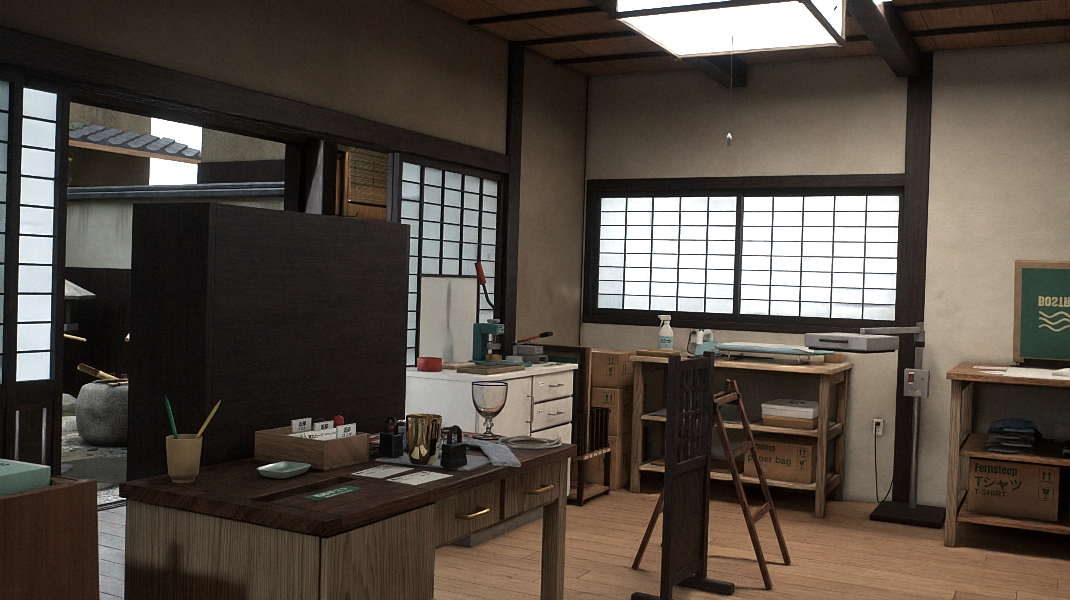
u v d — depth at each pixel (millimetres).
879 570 4118
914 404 5190
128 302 8156
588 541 4451
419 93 4666
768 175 5702
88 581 1352
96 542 1363
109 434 6285
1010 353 5113
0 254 2872
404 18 4539
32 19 2902
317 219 2382
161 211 2144
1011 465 4563
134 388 2184
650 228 6092
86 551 1348
